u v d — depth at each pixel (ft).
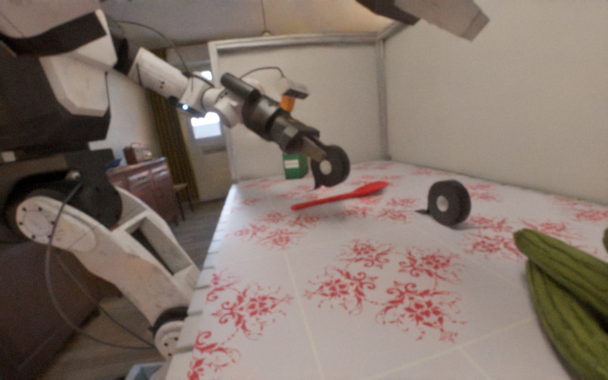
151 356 3.588
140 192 6.662
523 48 1.638
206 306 0.954
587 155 1.397
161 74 2.028
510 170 1.941
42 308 3.311
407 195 2.020
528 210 1.416
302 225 1.677
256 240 1.529
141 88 10.825
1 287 2.798
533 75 1.615
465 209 1.240
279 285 1.046
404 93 3.184
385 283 0.963
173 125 11.454
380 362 0.632
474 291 0.834
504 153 1.967
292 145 1.536
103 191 1.438
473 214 1.476
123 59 1.856
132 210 1.712
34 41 0.565
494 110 1.979
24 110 0.992
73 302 3.909
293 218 1.831
